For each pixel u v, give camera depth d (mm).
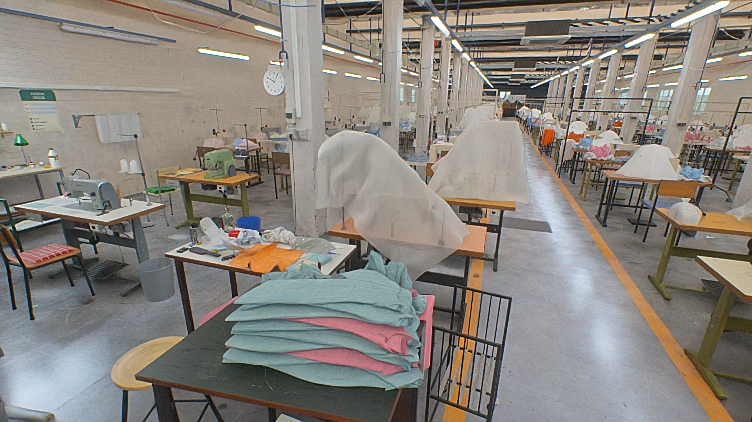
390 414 930
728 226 3074
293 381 1086
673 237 3379
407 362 1020
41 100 5081
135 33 6063
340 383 1031
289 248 2135
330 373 1070
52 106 5212
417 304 1337
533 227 5182
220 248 2072
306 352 1109
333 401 991
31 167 4717
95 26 5472
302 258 1954
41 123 5112
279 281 1345
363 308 1080
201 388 1103
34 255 2931
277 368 1135
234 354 1188
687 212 3100
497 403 2076
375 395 995
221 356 1247
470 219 4028
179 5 5174
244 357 1168
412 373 1030
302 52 3951
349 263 2183
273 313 1150
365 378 1032
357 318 1074
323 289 1174
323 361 1064
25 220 3711
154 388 1240
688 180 4800
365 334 1030
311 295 1144
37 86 4989
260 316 1156
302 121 4205
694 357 2510
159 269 3082
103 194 3123
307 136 4200
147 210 3261
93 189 3146
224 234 2332
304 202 4539
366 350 1020
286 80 4113
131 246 3441
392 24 6912
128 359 1646
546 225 5273
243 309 1228
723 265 2333
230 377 1135
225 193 4743
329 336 1085
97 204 3189
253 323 1187
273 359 1141
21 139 4653
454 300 2017
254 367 1170
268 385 1081
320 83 4252
